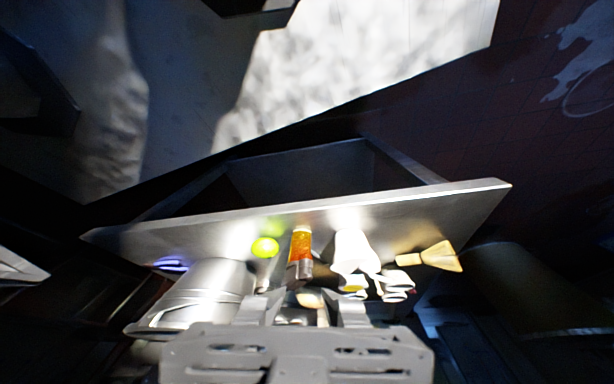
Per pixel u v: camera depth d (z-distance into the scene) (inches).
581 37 25.14
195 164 41.74
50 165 15.06
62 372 68.38
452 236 13.97
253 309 5.34
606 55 26.55
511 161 40.26
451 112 32.69
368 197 11.74
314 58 9.65
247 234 14.06
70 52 9.57
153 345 100.11
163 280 88.80
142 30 8.91
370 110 32.57
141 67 10.02
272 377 3.29
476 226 12.96
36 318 55.43
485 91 30.16
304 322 41.97
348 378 3.88
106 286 83.48
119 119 12.17
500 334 128.71
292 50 9.42
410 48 9.31
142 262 18.13
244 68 10.01
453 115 33.07
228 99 11.18
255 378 3.84
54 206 53.47
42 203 52.52
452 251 14.93
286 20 8.60
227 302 13.68
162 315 11.81
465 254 70.56
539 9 23.23
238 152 39.28
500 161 40.29
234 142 13.34
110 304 81.79
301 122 34.30
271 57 9.64
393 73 10.11
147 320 11.03
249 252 16.29
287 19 8.58
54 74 10.30
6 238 52.38
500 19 23.93
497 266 60.53
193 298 12.93
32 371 62.26
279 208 12.66
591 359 84.37
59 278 71.82
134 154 14.19
